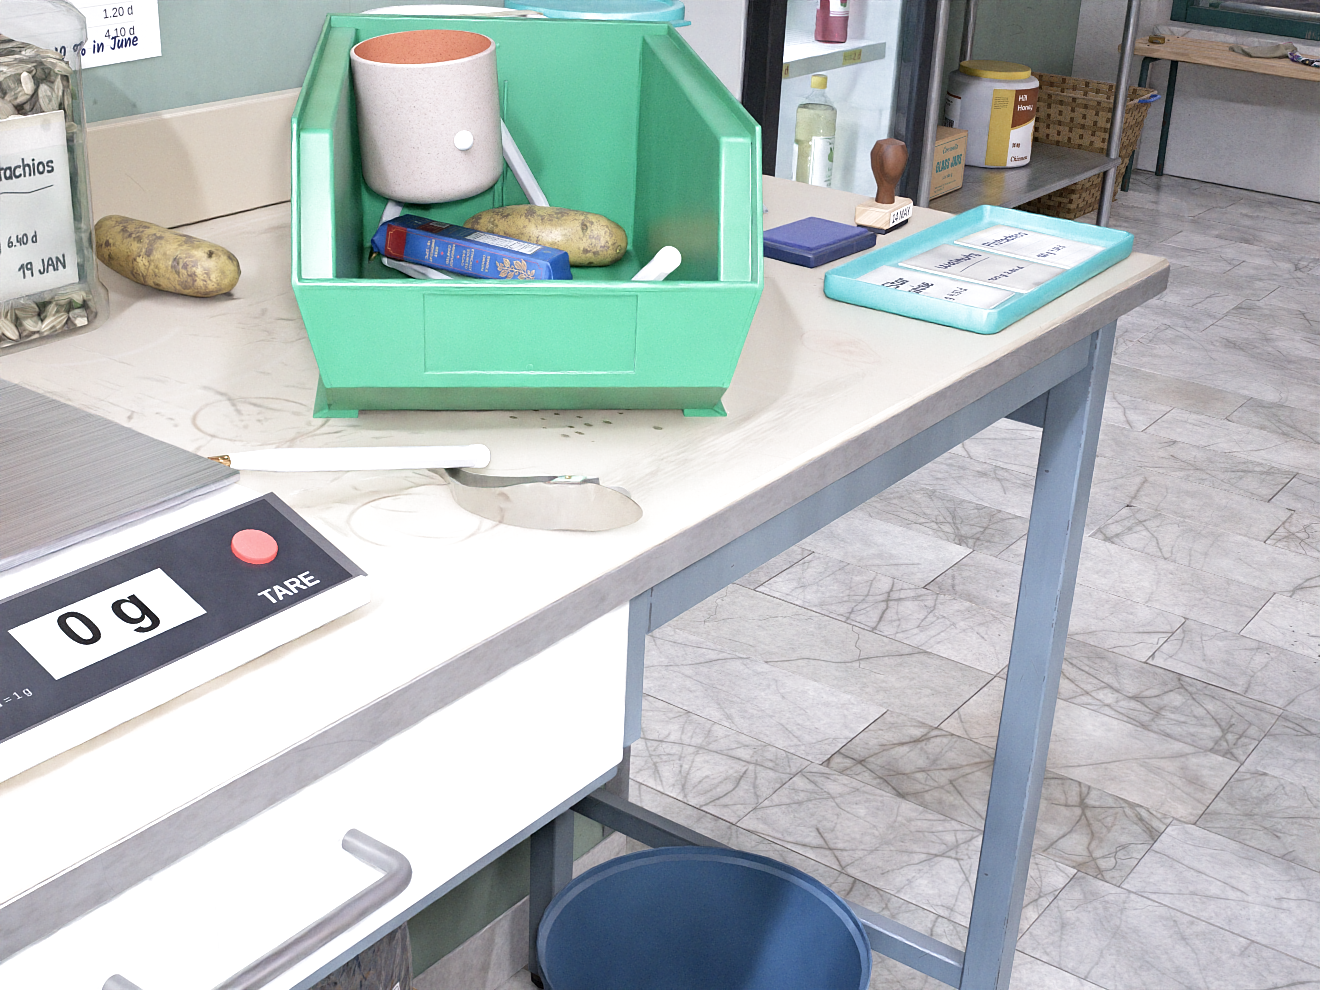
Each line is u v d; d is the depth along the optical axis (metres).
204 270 0.956
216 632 0.586
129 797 0.526
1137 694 2.354
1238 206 5.069
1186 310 4.053
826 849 1.988
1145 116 4.867
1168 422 3.347
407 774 0.665
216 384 0.859
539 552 0.699
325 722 0.576
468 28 1.033
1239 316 4.029
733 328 0.779
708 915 1.487
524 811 0.741
